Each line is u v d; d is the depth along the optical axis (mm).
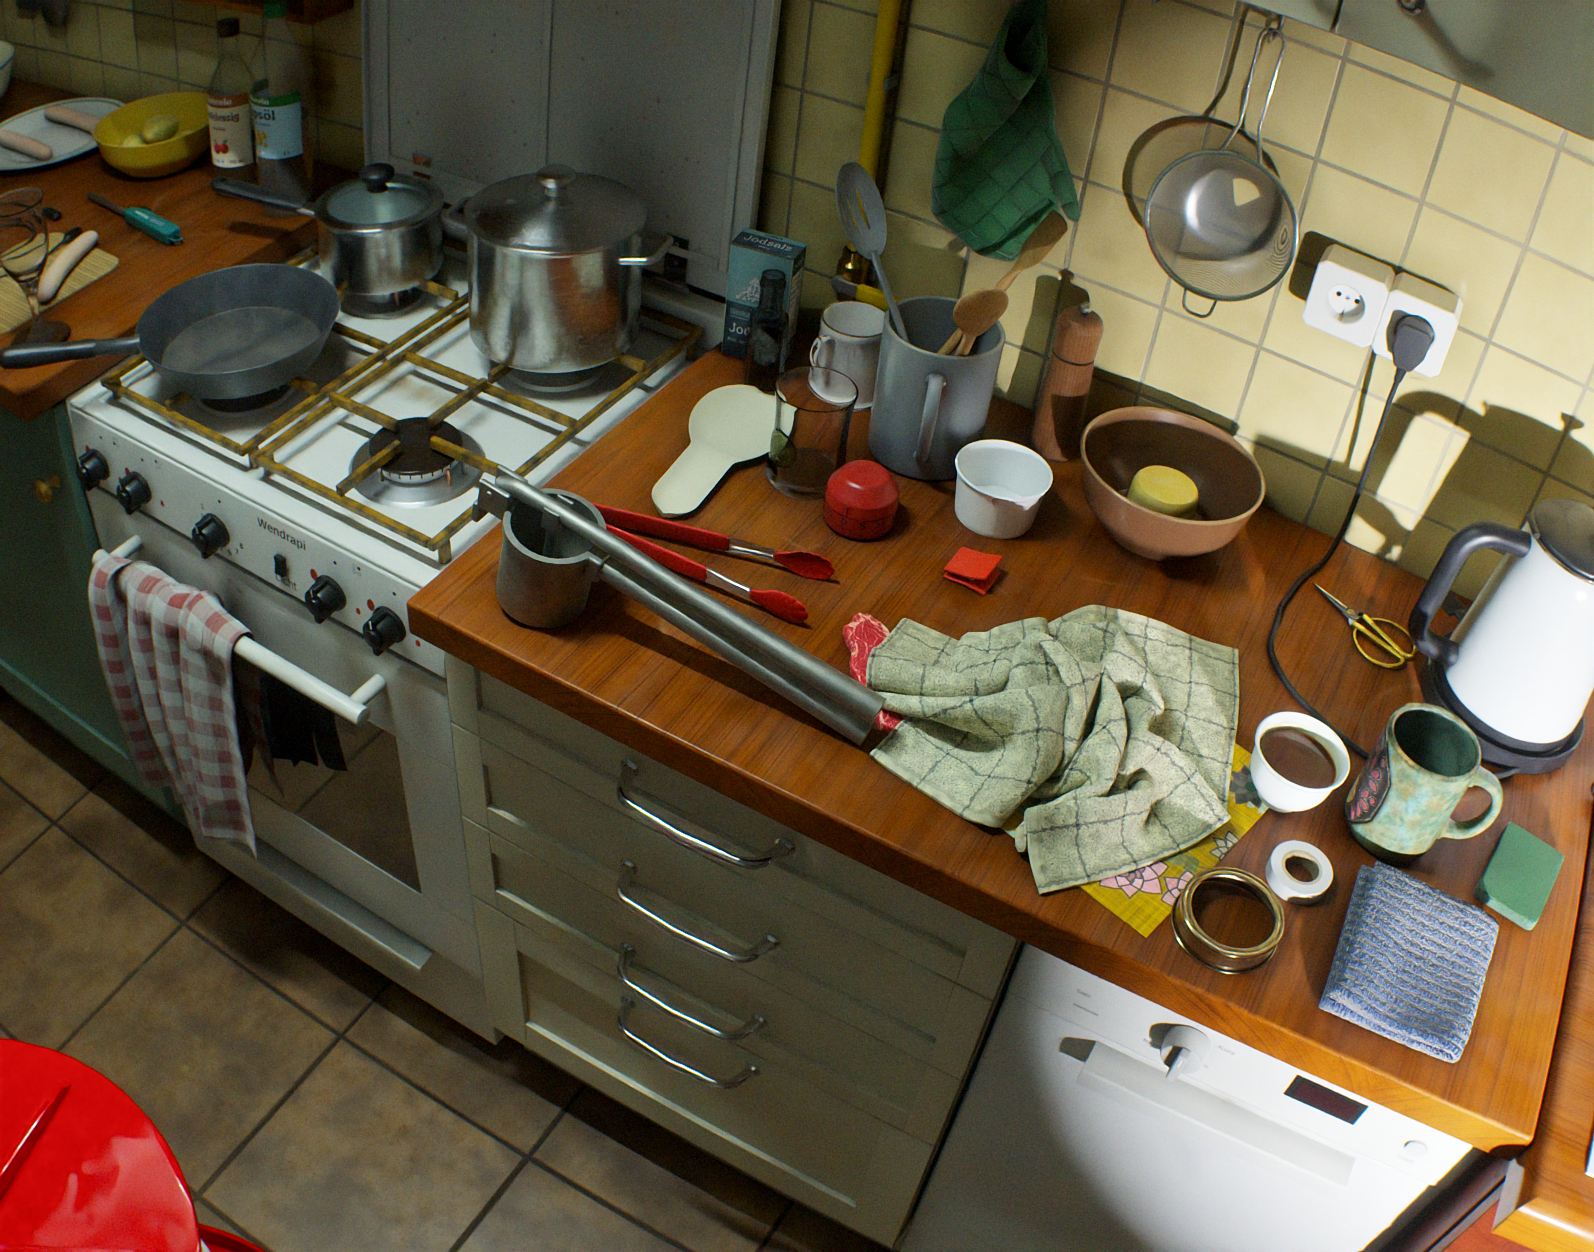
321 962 1995
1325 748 1160
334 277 1605
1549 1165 920
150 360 1396
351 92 1767
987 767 1150
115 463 1487
